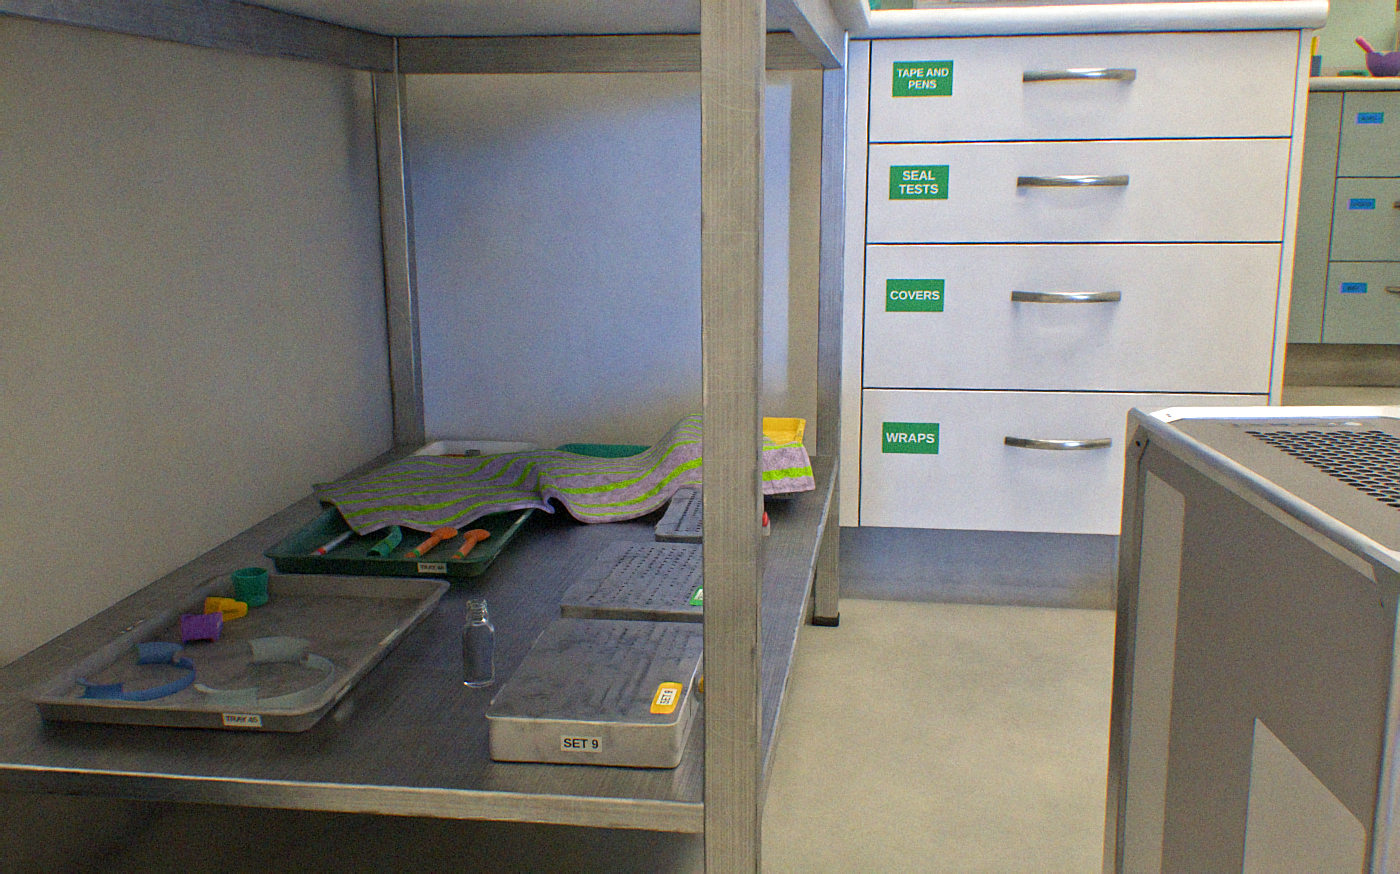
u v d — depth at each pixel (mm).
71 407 1380
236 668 1193
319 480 1964
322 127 1950
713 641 881
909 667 1929
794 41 1933
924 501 2136
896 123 2026
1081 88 1981
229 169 1688
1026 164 2012
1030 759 1639
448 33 1955
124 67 1459
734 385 844
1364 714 767
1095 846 1435
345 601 1369
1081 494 2100
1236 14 1915
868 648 2003
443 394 2211
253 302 1756
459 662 1212
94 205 1411
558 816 962
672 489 1718
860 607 2184
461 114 2113
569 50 1980
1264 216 1982
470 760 1016
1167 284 2020
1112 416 2070
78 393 1391
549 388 2184
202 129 1622
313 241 1927
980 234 2042
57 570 1364
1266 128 1958
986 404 2092
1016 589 2209
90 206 1404
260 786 990
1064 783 1577
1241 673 941
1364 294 4103
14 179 1283
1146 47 1958
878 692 1839
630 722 987
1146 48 1958
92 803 1428
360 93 2082
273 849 1436
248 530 1647
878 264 2071
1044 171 2011
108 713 1082
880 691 1843
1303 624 844
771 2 1091
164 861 1413
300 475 1902
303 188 1893
